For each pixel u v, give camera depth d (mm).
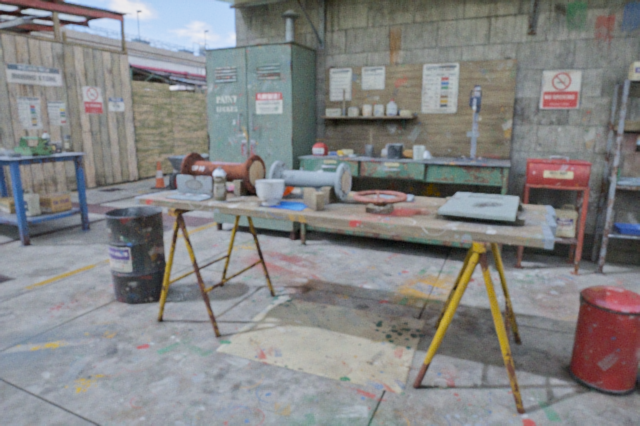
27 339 2202
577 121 3384
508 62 3474
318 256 3656
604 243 3137
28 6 6771
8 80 5983
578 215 3372
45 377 1872
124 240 2569
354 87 4070
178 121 9426
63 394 1755
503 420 1611
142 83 8392
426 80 3774
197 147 10091
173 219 5042
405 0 3761
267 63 3856
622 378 1723
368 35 3960
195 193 2285
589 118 3344
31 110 6333
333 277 3147
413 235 3543
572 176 3084
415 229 1652
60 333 2277
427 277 3154
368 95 4028
